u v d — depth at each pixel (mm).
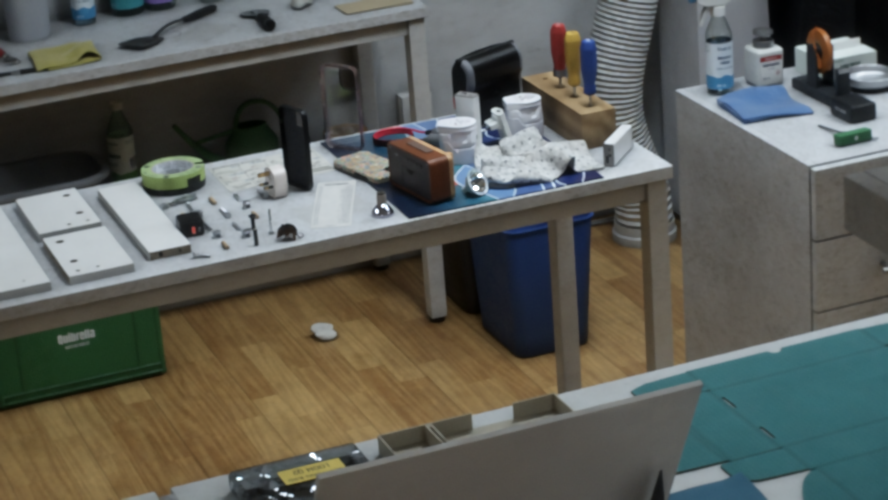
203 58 5216
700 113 4694
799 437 3037
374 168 4306
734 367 3252
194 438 5153
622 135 4291
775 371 3230
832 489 2897
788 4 5113
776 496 2898
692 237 4849
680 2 5860
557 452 2530
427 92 5438
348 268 5994
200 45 5203
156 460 5065
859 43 4804
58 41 5330
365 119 5829
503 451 2488
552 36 4443
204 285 4003
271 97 5774
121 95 5627
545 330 5400
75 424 5265
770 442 3031
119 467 5046
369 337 5595
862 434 3030
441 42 5896
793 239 4426
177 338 5677
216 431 5178
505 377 5326
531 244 5298
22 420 5305
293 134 4263
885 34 5240
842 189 4331
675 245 5990
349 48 5809
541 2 5963
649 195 4264
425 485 2481
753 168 4524
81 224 4150
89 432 5220
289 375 5427
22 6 5312
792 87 4743
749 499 2893
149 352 5447
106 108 5624
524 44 5984
